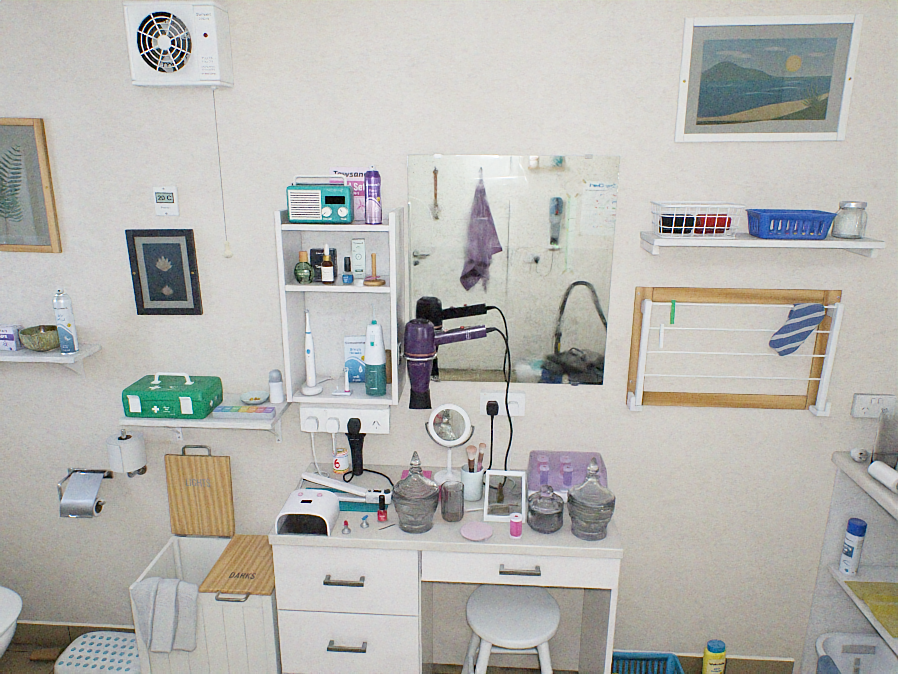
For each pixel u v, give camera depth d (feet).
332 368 6.855
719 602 7.368
